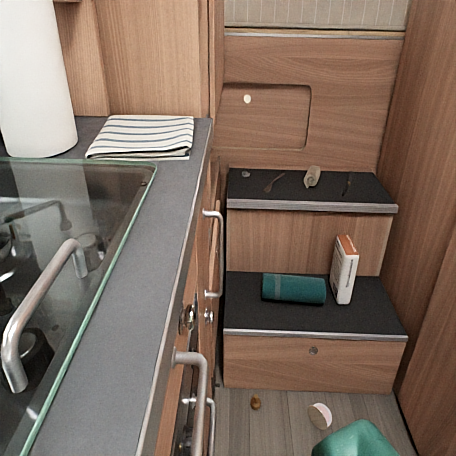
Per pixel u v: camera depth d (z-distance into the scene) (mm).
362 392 1253
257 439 1125
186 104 657
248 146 1492
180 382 396
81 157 487
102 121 618
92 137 552
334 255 1248
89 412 196
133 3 587
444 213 985
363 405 1223
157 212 372
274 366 1208
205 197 664
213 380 1106
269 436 1133
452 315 911
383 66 1308
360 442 690
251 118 1440
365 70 1316
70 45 586
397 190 1276
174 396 357
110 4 589
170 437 339
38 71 439
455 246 904
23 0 405
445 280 944
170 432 338
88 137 552
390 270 1321
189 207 382
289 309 1218
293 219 1271
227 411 1197
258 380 1242
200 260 593
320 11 1276
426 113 1090
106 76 640
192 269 486
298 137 1469
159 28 603
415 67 1164
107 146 488
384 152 1396
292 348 1168
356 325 1165
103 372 217
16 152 469
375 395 1255
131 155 479
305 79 1336
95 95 621
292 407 1213
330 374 1217
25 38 418
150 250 318
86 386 209
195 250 517
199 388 312
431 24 1072
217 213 617
